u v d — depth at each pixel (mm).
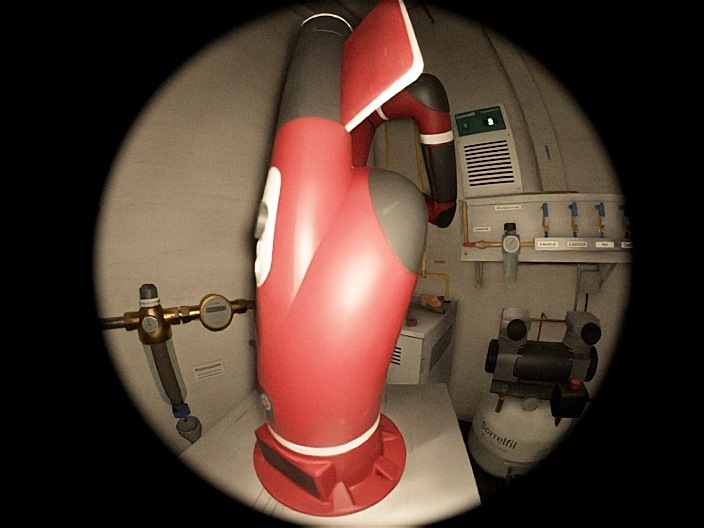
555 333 618
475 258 522
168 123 343
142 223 340
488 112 462
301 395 131
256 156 607
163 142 348
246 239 607
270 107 615
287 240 144
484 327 839
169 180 388
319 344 132
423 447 200
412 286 164
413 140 1015
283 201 146
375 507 114
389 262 146
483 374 827
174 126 361
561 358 404
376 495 126
